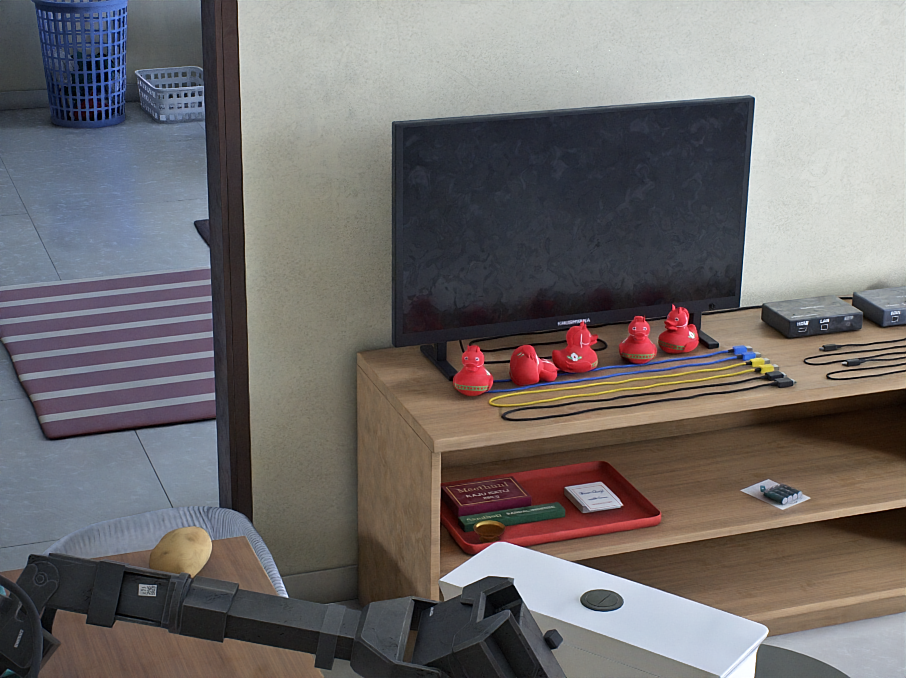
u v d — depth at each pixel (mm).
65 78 7311
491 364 3434
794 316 3589
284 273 3402
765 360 3444
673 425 3796
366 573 3599
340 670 3433
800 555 3734
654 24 3493
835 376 3399
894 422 3889
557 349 3514
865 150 3761
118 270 5655
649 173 3427
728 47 3566
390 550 3419
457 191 3301
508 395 3283
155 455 4347
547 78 3453
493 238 3360
